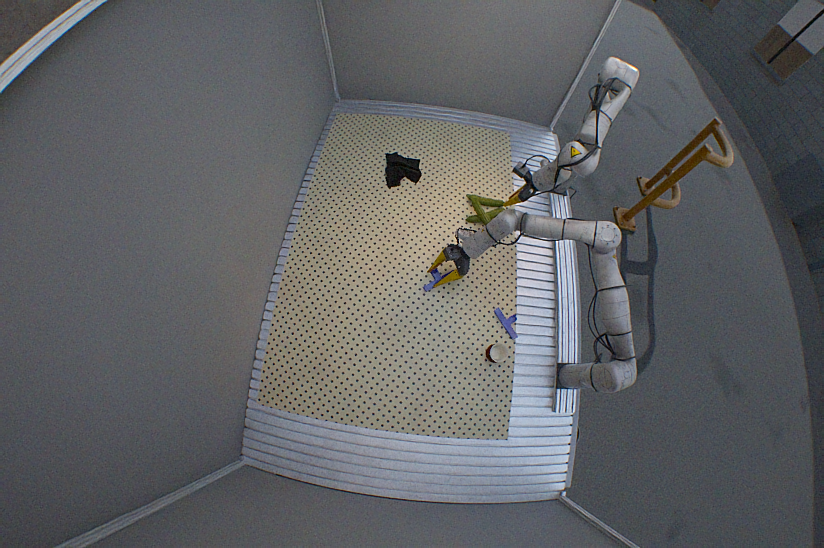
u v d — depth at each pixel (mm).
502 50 1050
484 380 988
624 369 658
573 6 761
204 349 679
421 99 1411
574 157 623
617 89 585
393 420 933
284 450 875
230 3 465
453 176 1270
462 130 1375
